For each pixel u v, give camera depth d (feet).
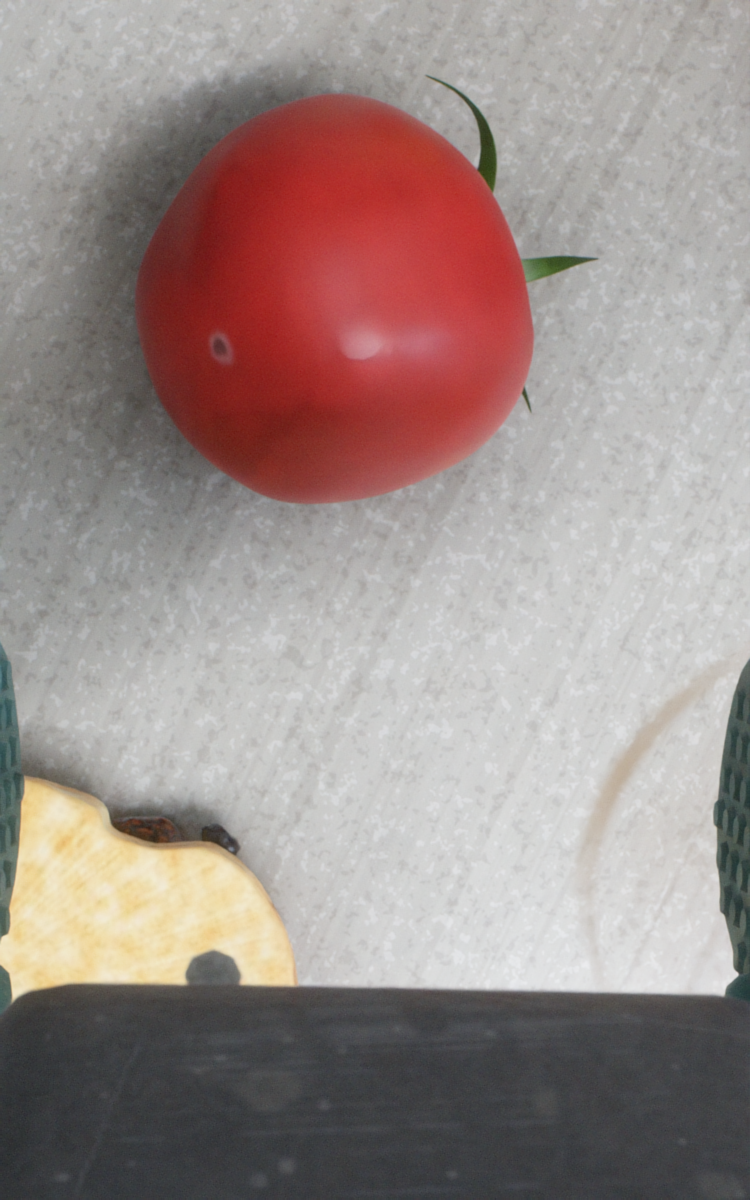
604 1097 0.200
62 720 0.962
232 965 0.220
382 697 0.979
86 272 0.907
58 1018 0.204
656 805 1.009
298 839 0.992
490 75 0.904
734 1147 0.195
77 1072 0.197
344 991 0.212
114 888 0.928
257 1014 0.206
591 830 1.007
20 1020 0.204
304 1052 0.202
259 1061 0.200
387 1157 0.191
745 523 0.978
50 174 0.891
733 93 0.919
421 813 0.996
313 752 0.982
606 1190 0.189
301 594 0.961
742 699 0.512
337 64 0.894
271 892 0.997
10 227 0.896
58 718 0.962
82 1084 0.196
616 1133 0.195
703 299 0.946
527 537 0.967
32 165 0.889
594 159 0.921
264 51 0.888
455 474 0.955
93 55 0.878
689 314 0.947
